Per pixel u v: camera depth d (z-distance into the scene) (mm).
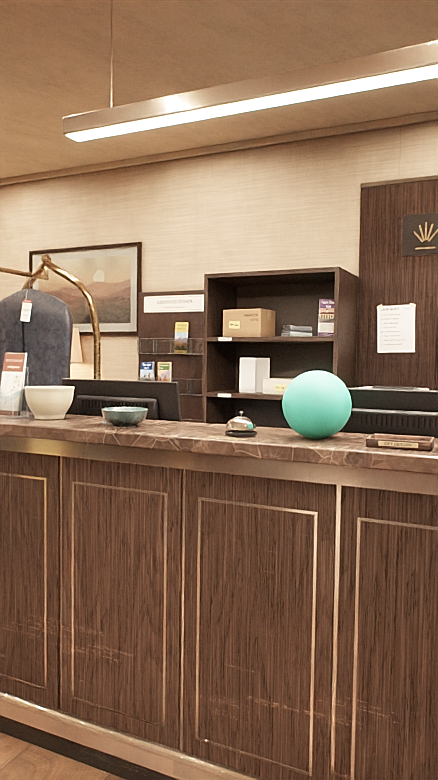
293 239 3943
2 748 2034
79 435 1760
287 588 1584
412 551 1443
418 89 3241
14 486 1986
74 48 2858
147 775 1856
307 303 3904
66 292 4751
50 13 2569
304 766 1583
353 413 1780
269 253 4018
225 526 1655
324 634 1545
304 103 3438
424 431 1701
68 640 1914
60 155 4383
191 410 4274
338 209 3807
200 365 4229
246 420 1636
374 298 3713
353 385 3759
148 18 2597
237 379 4141
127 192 4483
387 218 3660
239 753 1664
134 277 4472
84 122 2082
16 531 1990
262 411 4070
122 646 1823
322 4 2478
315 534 1542
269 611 1609
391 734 1482
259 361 3856
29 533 1965
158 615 1763
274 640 1606
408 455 1361
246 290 4086
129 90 3300
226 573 1660
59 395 1980
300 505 1559
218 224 4172
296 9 2515
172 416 2082
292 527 1571
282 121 3702
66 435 1781
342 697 1532
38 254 4859
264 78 1793
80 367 4737
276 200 3982
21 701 1923
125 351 4547
